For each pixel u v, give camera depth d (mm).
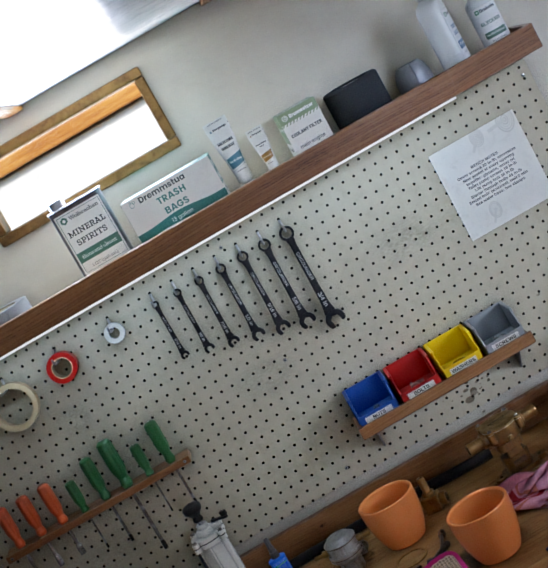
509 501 2102
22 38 1368
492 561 2102
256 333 2494
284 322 2472
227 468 2533
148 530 2540
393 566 2314
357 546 2361
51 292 2472
